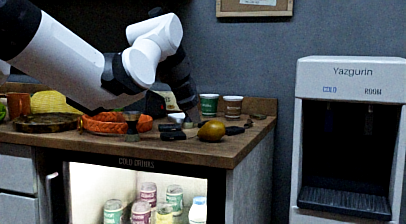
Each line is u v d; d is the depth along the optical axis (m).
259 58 1.532
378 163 1.207
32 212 1.242
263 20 1.505
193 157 1.008
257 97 1.552
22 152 1.218
